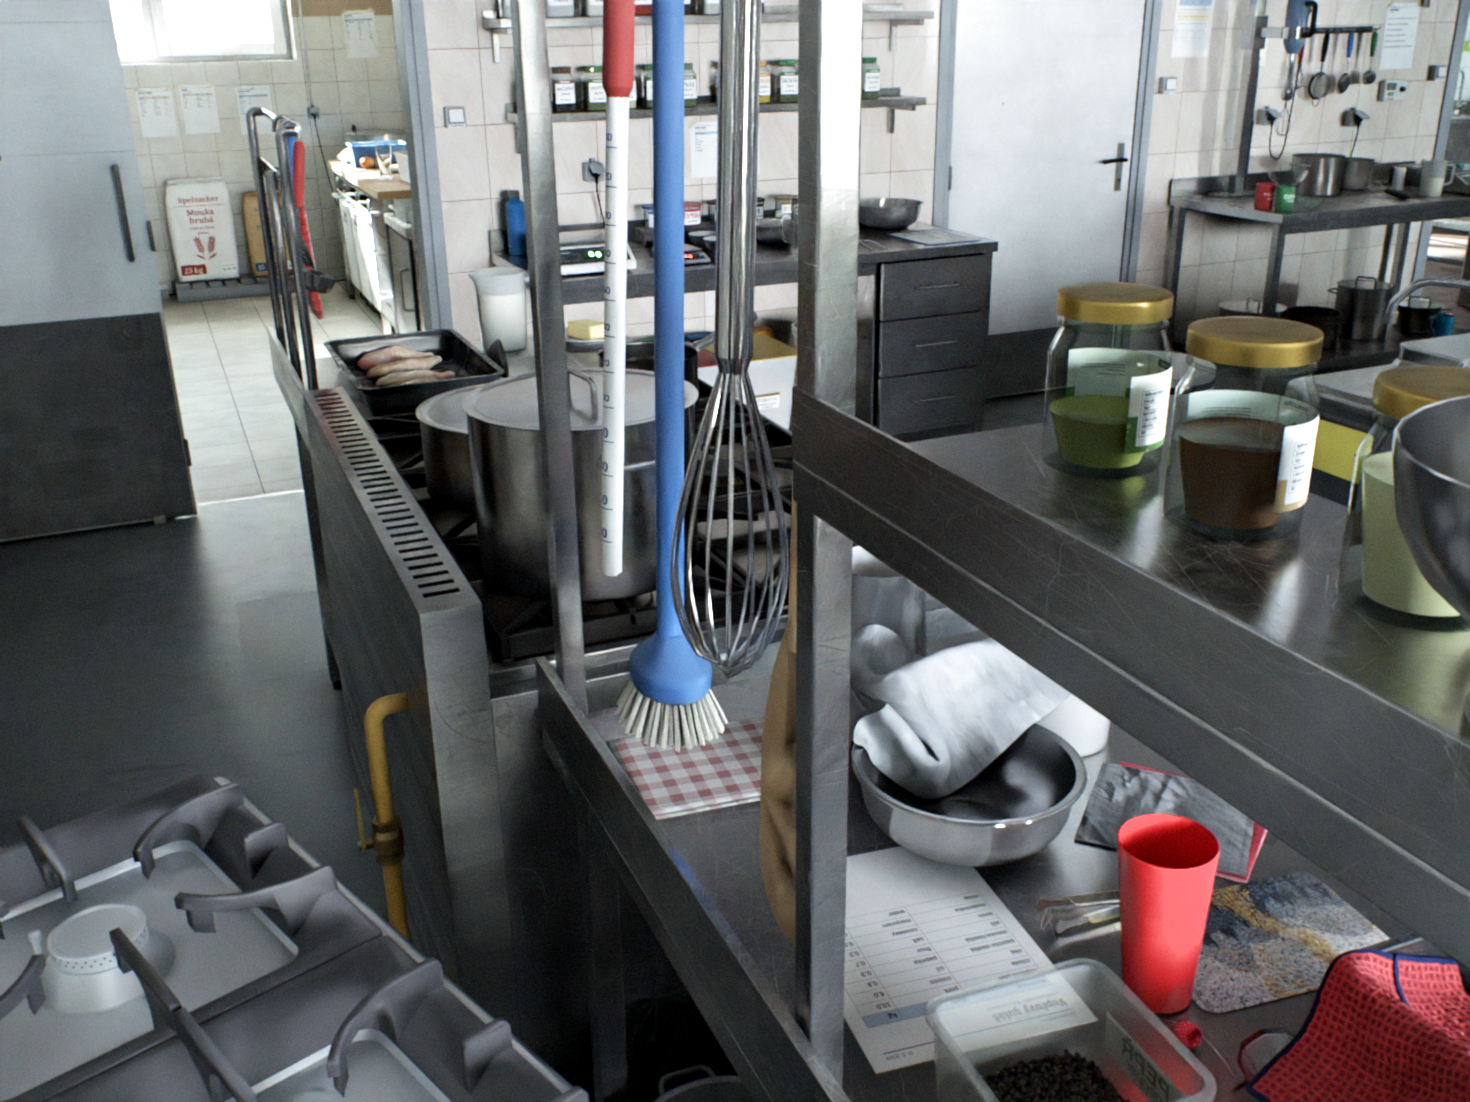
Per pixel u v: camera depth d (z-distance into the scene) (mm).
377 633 2167
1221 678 550
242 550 4659
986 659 1541
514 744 1817
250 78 8774
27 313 4540
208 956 1300
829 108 801
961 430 5847
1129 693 607
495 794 1831
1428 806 464
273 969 1281
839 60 794
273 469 5493
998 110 5803
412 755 1993
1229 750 552
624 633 1856
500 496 1842
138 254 4613
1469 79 10349
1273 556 731
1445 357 2977
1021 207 6008
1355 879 500
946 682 1534
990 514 689
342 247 9343
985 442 931
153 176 8742
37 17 4276
